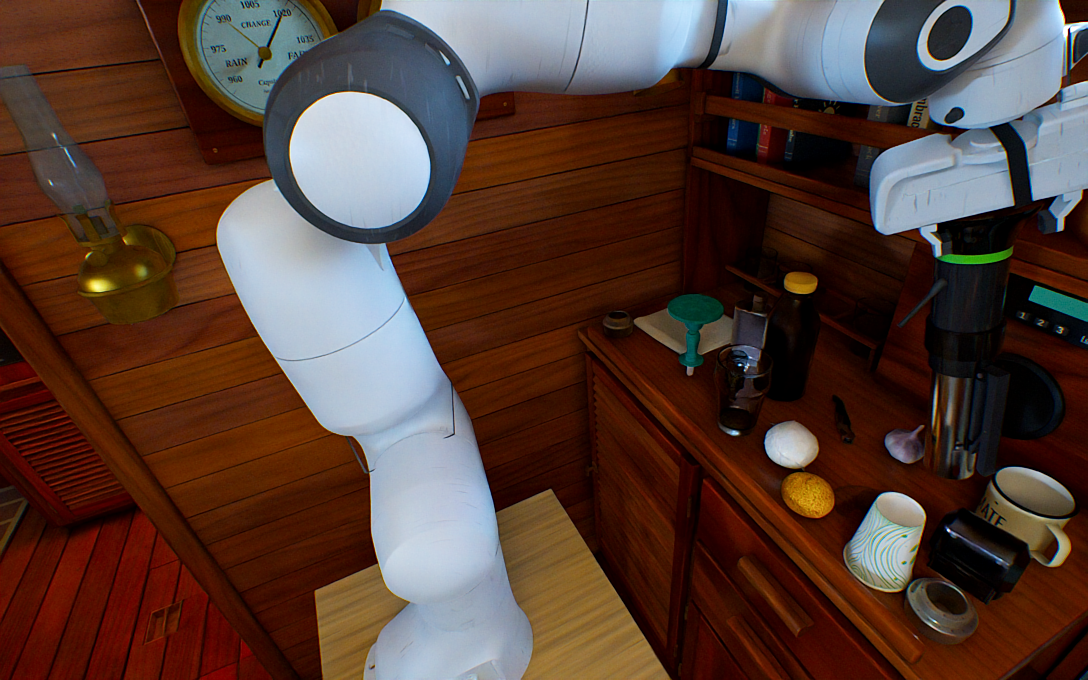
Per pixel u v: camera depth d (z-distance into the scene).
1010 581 0.591
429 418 0.499
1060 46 0.387
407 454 0.471
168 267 0.729
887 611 0.598
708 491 0.883
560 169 1.031
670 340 1.138
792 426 0.820
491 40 0.294
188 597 1.705
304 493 1.143
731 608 0.927
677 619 1.185
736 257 1.321
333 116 0.245
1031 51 0.381
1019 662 0.570
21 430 1.709
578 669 0.668
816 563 0.675
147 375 0.896
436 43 0.268
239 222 0.327
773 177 0.929
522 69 0.314
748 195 1.240
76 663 1.547
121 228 0.684
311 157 0.251
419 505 0.424
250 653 1.534
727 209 1.234
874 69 0.368
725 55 0.440
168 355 0.895
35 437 1.730
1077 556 0.664
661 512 1.110
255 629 1.256
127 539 1.934
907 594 0.618
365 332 0.371
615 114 1.024
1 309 0.759
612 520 1.435
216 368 0.939
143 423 0.932
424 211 0.285
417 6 0.280
